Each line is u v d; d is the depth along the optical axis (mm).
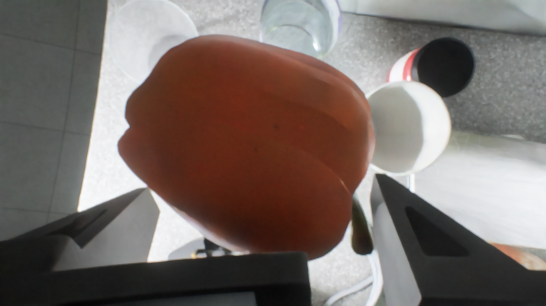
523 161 285
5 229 1330
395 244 108
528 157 281
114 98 451
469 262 98
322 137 95
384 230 118
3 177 1324
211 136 91
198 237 462
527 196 283
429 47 387
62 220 106
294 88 93
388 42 465
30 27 1311
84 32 1319
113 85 450
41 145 1325
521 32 479
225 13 454
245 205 94
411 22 478
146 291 72
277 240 100
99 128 451
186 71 91
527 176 283
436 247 112
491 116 474
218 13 453
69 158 1331
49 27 1314
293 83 94
